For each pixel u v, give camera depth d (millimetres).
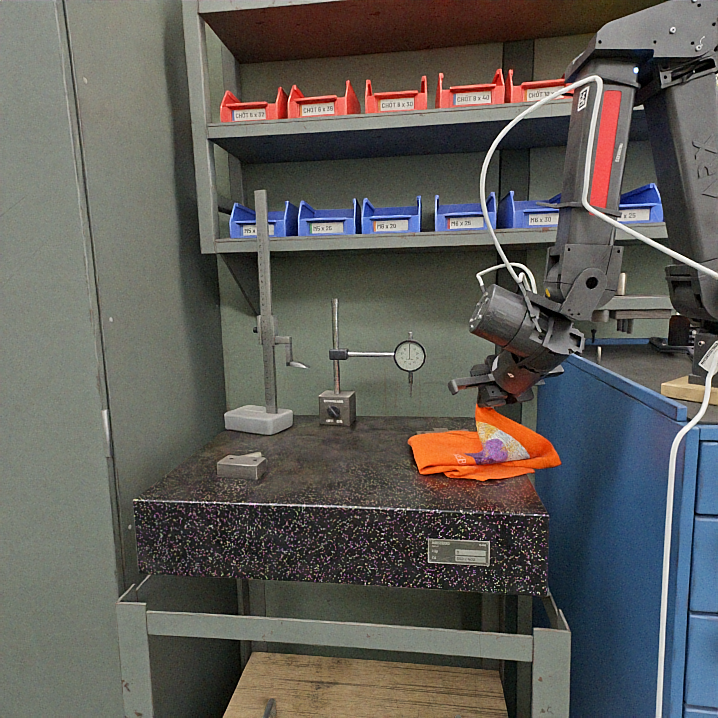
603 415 700
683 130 516
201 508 613
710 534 497
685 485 493
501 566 575
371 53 1027
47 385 732
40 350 725
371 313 1114
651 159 999
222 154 1103
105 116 739
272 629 602
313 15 879
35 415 742
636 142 998
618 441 648
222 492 637
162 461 892
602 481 706
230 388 1183
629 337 1054
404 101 856
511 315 550
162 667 898
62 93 664
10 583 791
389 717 940
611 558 677
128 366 789
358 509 587
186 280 984
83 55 695
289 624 599
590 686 772
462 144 972
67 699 810
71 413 734
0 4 657
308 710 959
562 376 897
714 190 523
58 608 787
